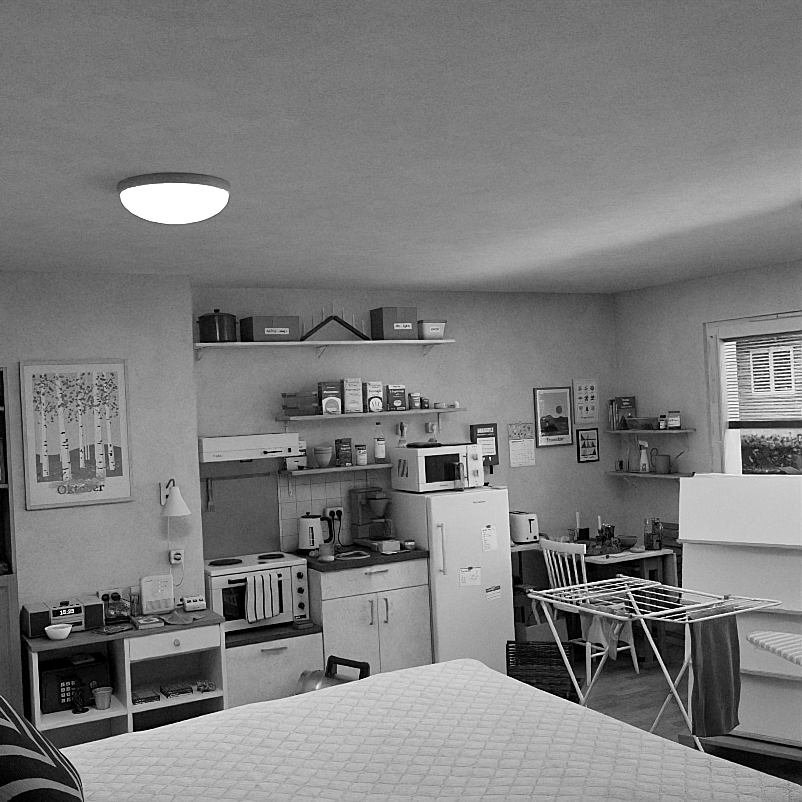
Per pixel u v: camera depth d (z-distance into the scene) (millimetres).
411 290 6354
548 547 6112
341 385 5969
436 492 5858
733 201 3864
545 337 6868
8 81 2105
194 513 5127
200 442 5270
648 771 1911
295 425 5938
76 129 2477
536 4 1833
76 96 2224
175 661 5042
